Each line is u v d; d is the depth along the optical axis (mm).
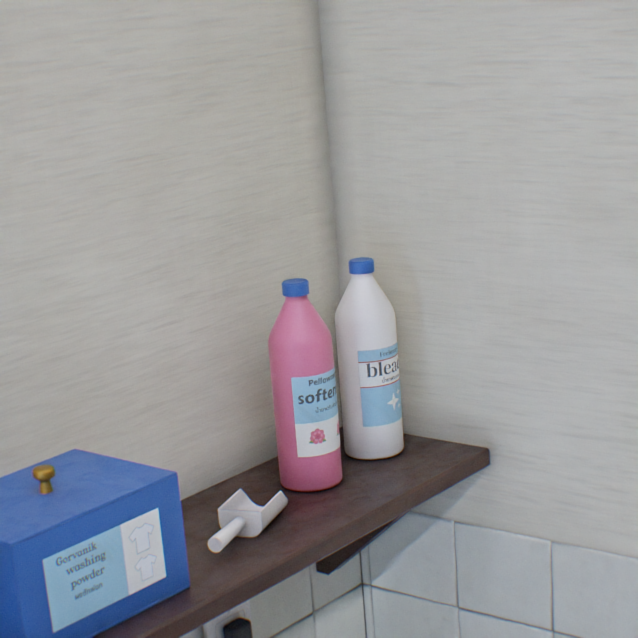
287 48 1854
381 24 1837
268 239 1860
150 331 1710
